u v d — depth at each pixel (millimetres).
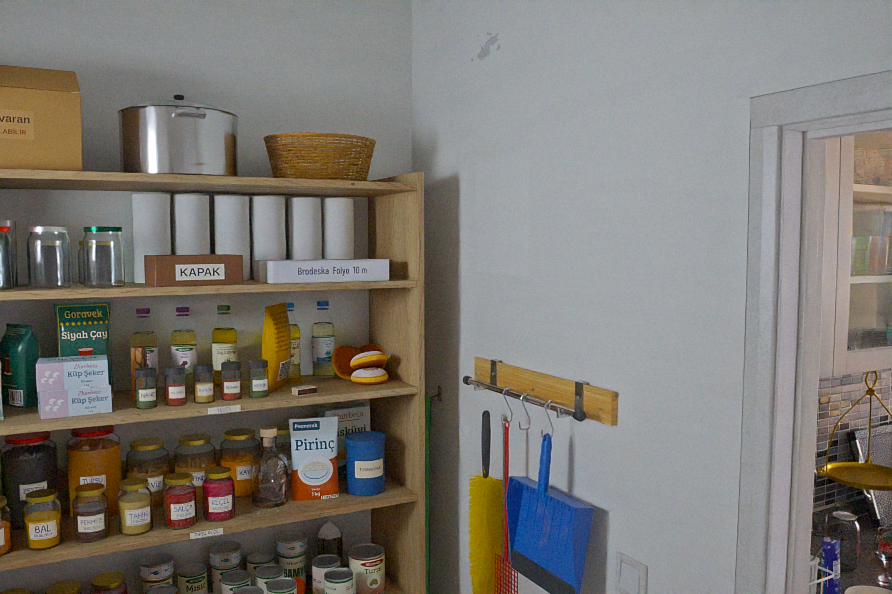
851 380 2436
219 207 1930
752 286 1205
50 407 1597
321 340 2072
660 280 1387
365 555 2069
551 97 1659
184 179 1661
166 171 1674
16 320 1812
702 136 1284
